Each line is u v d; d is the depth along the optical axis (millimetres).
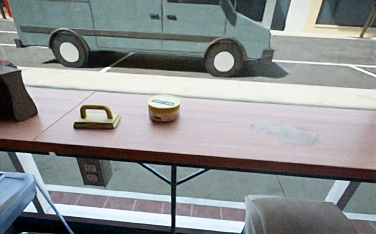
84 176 627
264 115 680
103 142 512
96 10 4128
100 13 4150
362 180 541
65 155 581
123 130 564
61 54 4608
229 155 488
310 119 669
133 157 505
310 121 656
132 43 4394
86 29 4312
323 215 597
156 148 500
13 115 567
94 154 510
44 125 570
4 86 539
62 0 4082
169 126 593
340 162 483
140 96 775
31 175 817
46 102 697
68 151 512
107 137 532
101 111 657
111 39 4387
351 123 656
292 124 634
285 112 706
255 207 623
